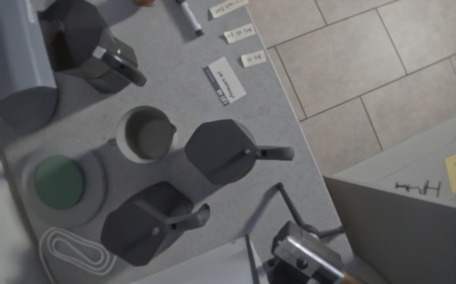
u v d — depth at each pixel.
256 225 0.697
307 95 1.450
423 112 1.449
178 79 0.706
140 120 0.667
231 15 0.711
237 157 0.489
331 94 1.450
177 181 0.699
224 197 0.699
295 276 0.521
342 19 1.463
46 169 0.672
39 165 0.675
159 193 0.574
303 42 1.457
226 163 0.489
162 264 0.694
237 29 0.709
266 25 1.459
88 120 0.703
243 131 0.516
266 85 0.706
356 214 1.165
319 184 0.700
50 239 0.694
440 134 1.358
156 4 0.711
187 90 0.705
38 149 0.686
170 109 0.704
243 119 0.704
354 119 1.447
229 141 0.490
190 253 0.695
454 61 1.458
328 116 1.447
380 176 1.352
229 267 0.535
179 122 0.703
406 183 0.975
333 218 0.698
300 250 0.504
